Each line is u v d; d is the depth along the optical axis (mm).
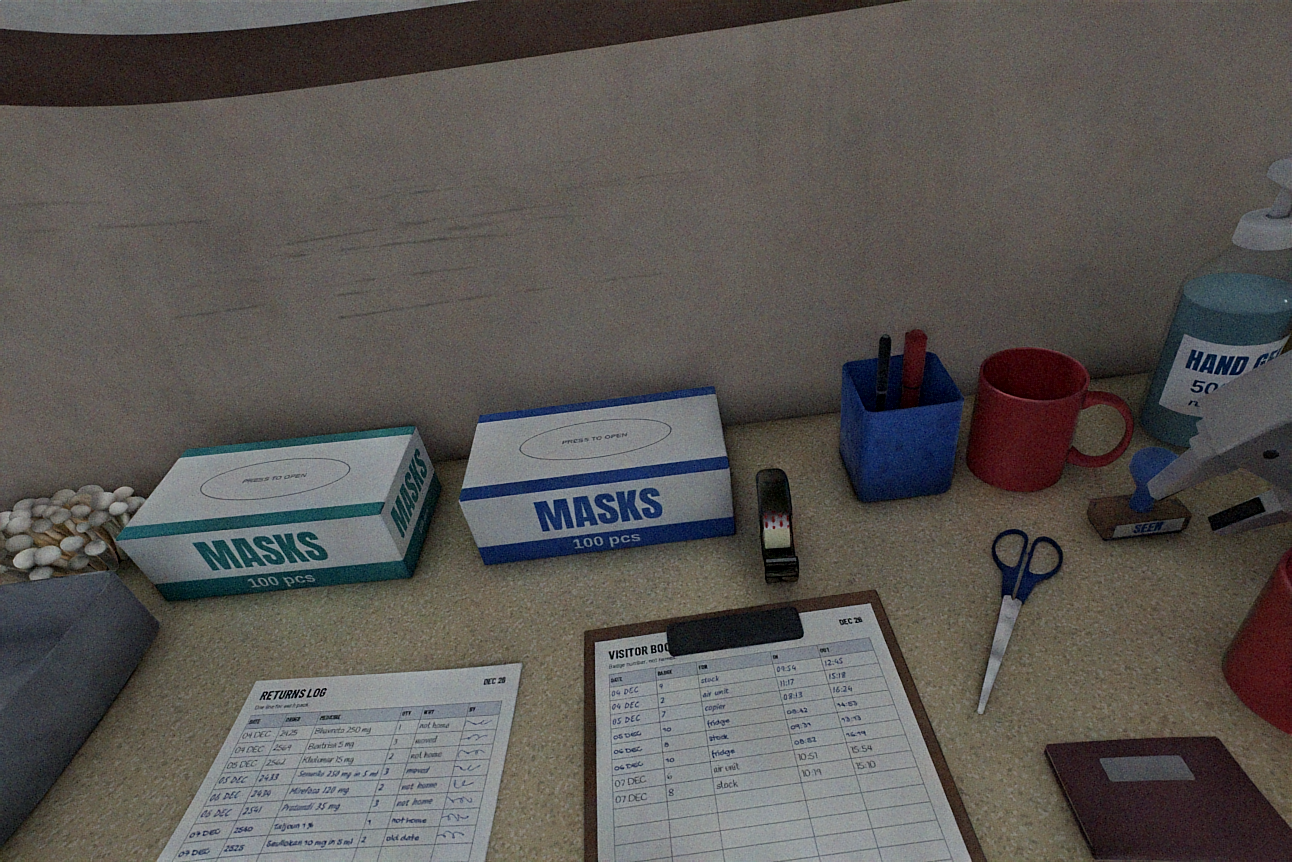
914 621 562
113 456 768
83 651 571
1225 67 594
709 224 645
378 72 561
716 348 722
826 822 453
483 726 534
